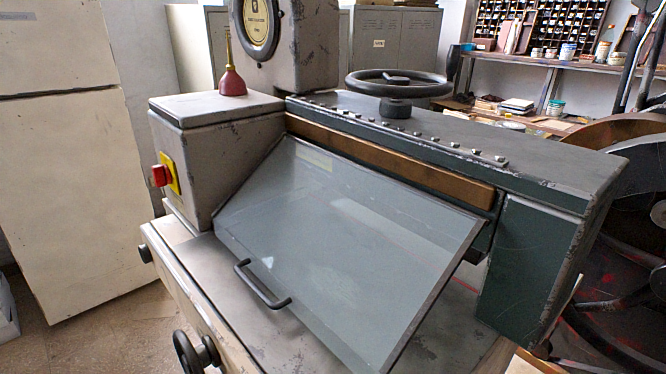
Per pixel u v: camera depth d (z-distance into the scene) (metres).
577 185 0.444
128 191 1.633
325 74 0.892
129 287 1.804
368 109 0.768
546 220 0.467
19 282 1.933
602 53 2.428
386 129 0.626
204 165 0.767
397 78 0.695
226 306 0.624
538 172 0.479
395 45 2.677
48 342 1.594
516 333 0.554
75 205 1.504
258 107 0.816
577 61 2.475
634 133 0.966
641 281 1.160
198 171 0.762
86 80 1.376
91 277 1.656
